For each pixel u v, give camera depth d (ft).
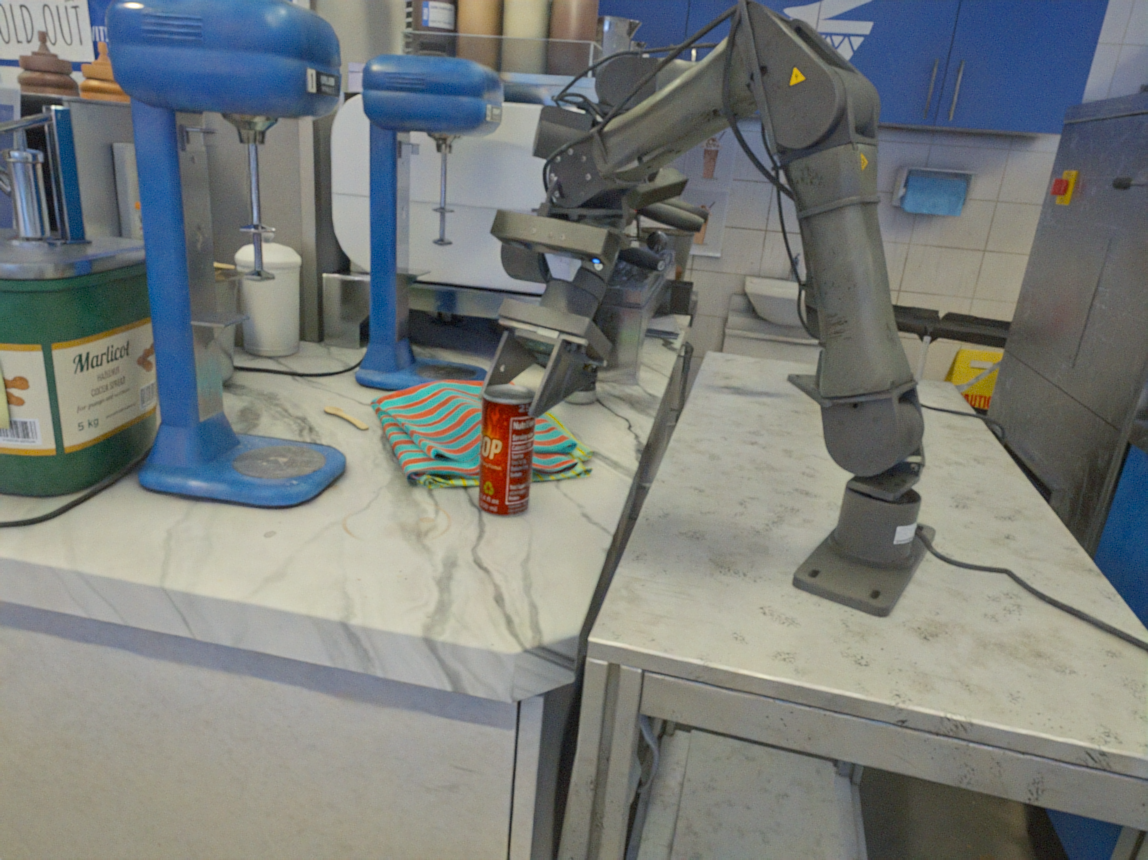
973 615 2.048
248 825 2.375
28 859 2.635
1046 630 2.006
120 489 2.590
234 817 2.377
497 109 3.522
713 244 11.835
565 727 2.559
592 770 1.931
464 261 4.264
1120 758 1.596
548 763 2.282
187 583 2.095
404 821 2.242
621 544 3.685
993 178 10.840
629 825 5.280
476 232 4.202
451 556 2.337
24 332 2.290
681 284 6.446
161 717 2.311
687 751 5.268
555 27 3.904
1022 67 9.444
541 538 2.489
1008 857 5.274
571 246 2.428
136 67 2.173
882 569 2.177
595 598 2.274
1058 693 1.760
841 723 1.734
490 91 3.424
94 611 2.149
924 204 10.668
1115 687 1.798
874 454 2.128
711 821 4.294
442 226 3.696
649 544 2.284
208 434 2.683
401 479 2.836
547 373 2.515
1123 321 5.019
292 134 4.227
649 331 5.408
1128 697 1.766
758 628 1.913
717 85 2.209
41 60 3.586
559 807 2.708
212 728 2.283
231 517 2.464
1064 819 4.798
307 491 2.564
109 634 2.253
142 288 2.669
